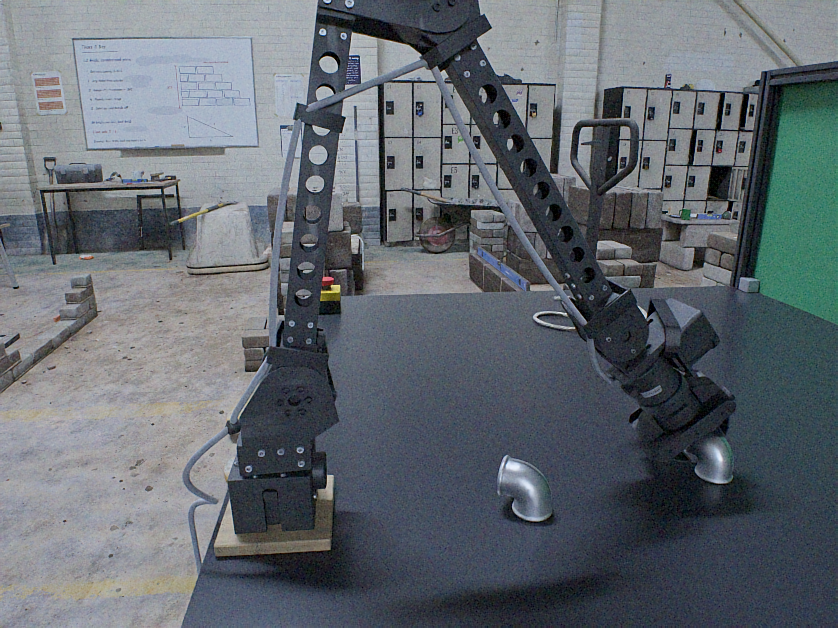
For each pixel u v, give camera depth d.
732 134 6.253
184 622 0.484
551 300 1.468
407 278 4.744
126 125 5.683
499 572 0.547
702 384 0.668
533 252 0.547
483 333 1.222
